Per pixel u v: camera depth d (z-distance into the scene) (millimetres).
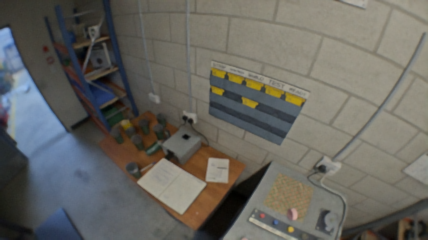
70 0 1309
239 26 632
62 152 1878
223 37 711
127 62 1370
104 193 1535
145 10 856
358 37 396
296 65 601
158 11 810
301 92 649
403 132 435
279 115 790
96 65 1357
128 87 1603
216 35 723
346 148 646
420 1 177
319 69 552
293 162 935
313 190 831
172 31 852
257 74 725
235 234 648
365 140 576
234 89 848
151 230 1299
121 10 974
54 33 1388
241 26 627
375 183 633
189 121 1216
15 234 750
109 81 1905
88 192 1502
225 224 1413
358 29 380
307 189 839
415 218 411
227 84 854
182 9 722
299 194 816
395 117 439
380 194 637
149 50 1079
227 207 1564
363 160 628
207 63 864
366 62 424
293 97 680
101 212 1351
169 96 1286
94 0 1090
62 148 1934
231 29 661
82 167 1752
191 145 1183
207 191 1035
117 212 1390
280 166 976
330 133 678
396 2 239
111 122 1698
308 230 642
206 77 933
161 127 1343
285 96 702
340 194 793
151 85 1324
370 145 570
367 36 373
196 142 1212
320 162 767
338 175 775
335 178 800
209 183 1085
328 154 747
